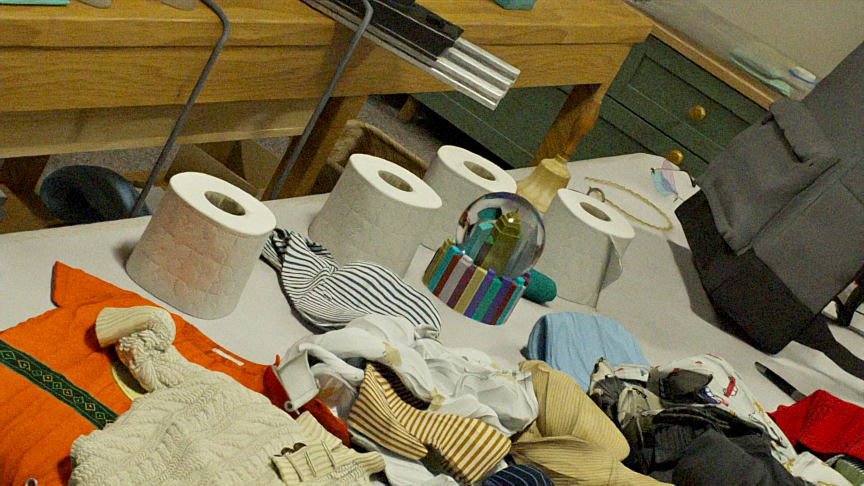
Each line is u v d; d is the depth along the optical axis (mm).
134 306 1969
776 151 2800
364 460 1867
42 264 1967
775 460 2148
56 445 1685
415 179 2376
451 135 5076
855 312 3168
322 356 1938
